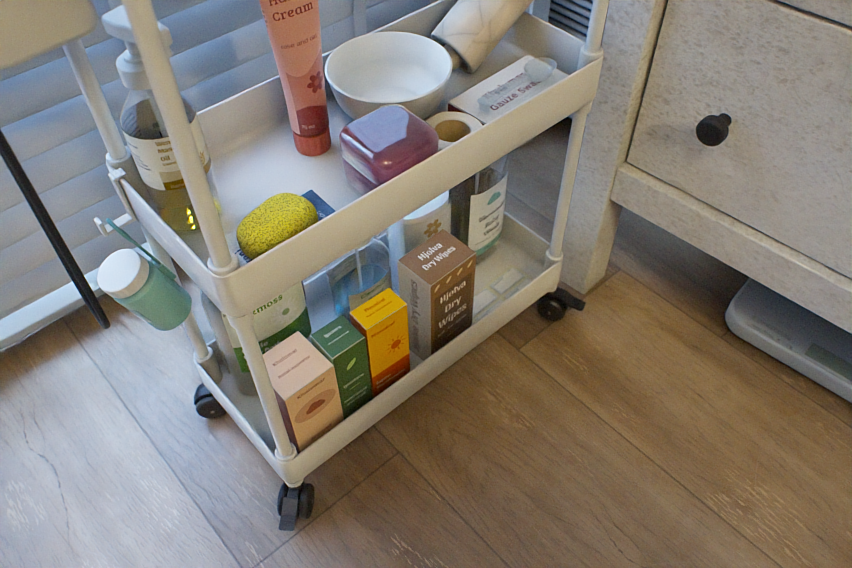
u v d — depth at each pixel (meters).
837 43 0.540
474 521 0.717
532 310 0.891
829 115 0.574
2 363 0.851
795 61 0.569
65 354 0.858
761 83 0.599
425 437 0.779
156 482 0.750
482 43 0.638
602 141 0.740
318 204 0.559
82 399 0.817
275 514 0.725
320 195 0.572
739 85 0.614
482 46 0.639
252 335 0.520
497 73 0.640
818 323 0.834
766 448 0.764
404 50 0.648
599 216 0.805
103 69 0.742
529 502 0.729
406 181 0.529
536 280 0.794
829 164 0.596
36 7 0.326
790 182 0.631
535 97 0.583
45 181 0.767
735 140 0.646
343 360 0.638
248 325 0.506
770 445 0.766
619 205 0.820
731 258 0.711
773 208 0.657
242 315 0.494
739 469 0.749
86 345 0.866
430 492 0.738
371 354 0.665
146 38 0.338
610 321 0.878
